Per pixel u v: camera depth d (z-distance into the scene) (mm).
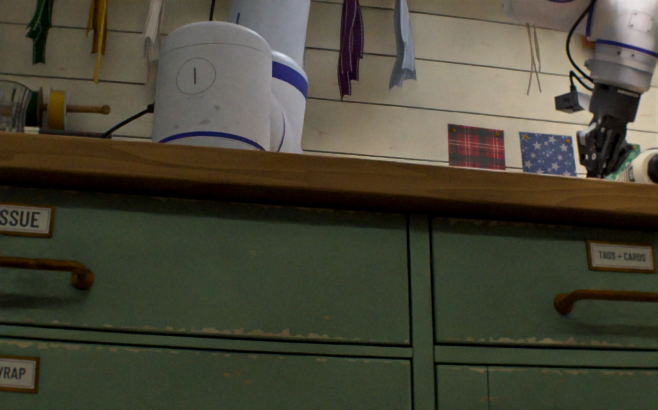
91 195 951
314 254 971
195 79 1245
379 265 980
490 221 1020
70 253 925
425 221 1008
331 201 986
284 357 927
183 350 912
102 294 917
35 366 878
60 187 953
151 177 933
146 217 953
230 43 1270
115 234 941
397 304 968
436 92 1885
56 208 939
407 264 987
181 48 1272
